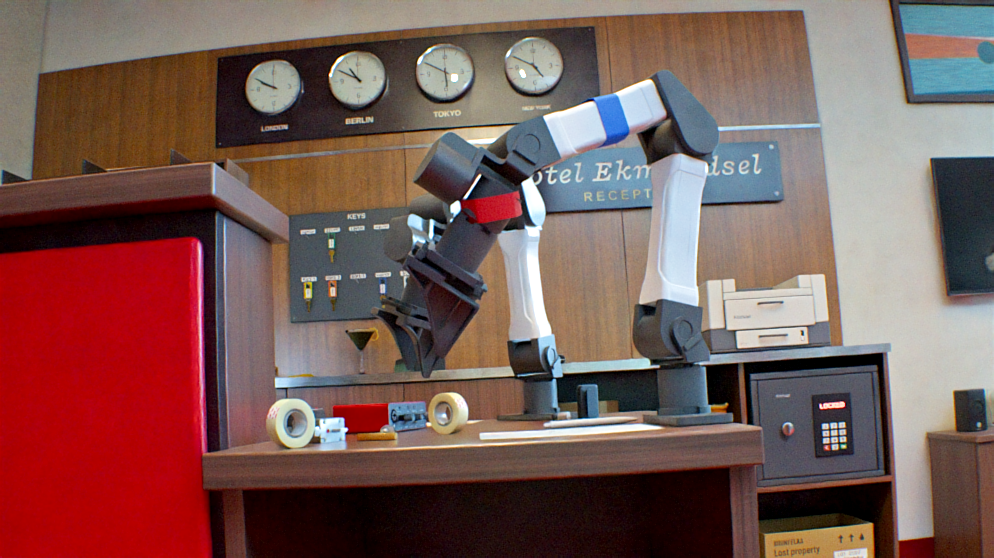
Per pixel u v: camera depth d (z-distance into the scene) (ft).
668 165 3.502
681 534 3.889
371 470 2.783
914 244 10.445
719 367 9.906
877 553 9.158
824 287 8.987
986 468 8.821
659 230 3.477
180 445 2.924
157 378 2.956
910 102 10.602
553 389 4.936
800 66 10.709
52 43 11.303
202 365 2.991
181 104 11.016
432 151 3.093
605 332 10.427
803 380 8.943
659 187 3.538
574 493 5.024
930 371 10.253
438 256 3.098
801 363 10.303
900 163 10.573
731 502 2.848
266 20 11.169
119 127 11.023
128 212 3.059
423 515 5.047
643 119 3.439
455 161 3.057
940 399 10.206
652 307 3.524
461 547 5.015
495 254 10.595
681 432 2.762
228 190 3.077
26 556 2.901
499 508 5.033
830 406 8.874
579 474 2.753
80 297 3.003
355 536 4.808
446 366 10.463
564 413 4.327
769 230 10.482
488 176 3.104
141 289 2.996
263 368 3.589
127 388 2.956
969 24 10.706
